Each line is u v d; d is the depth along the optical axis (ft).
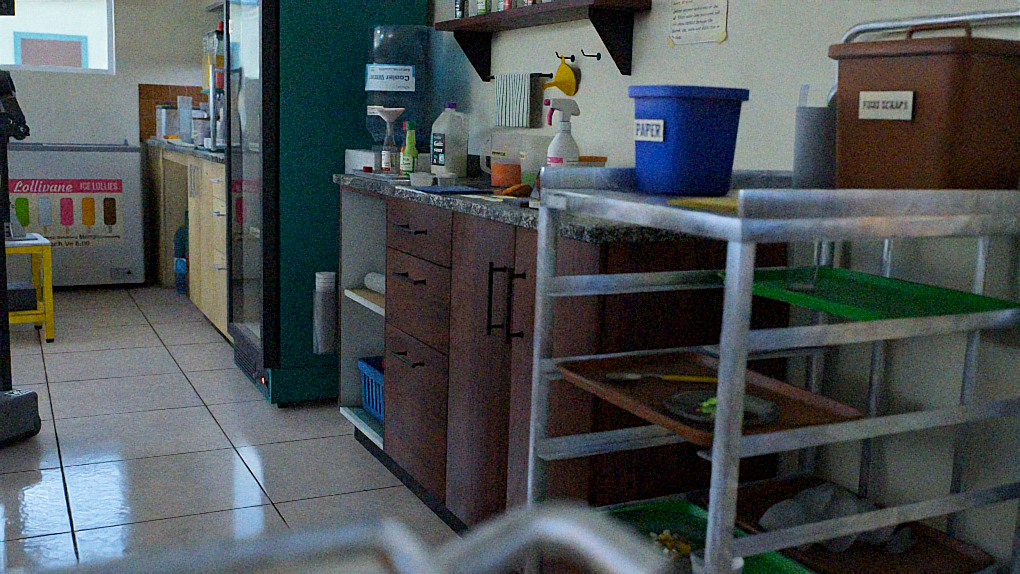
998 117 4.674
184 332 16.138
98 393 12.518
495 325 7.219
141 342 15.340
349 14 11.658
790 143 6.775
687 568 1.232
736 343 3.998
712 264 6.436
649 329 6.291
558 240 6.470
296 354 12.032
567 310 6.405
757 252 6.591
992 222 4.581
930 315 4.684
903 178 4.838
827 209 4.104
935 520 5.831
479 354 7.635
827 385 6.564
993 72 4.594
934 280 5.767
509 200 7.344
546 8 8.569
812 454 6.526
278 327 11.917
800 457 6.563
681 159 5.046
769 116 6.949
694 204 4.403
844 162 5.170
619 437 5.778
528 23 9.641
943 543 5.575
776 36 6.851
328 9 11.537
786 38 6.765
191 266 16.896
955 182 4.645
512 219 6.899
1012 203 4.623
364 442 10.826
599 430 6.244
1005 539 5.419
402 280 9.054
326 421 11.709
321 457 10.471
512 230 7.050
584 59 9.106
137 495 9.257
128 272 19.664
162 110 19.567
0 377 10.600
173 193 19.766
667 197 4.971
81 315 17.170
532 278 6.812
